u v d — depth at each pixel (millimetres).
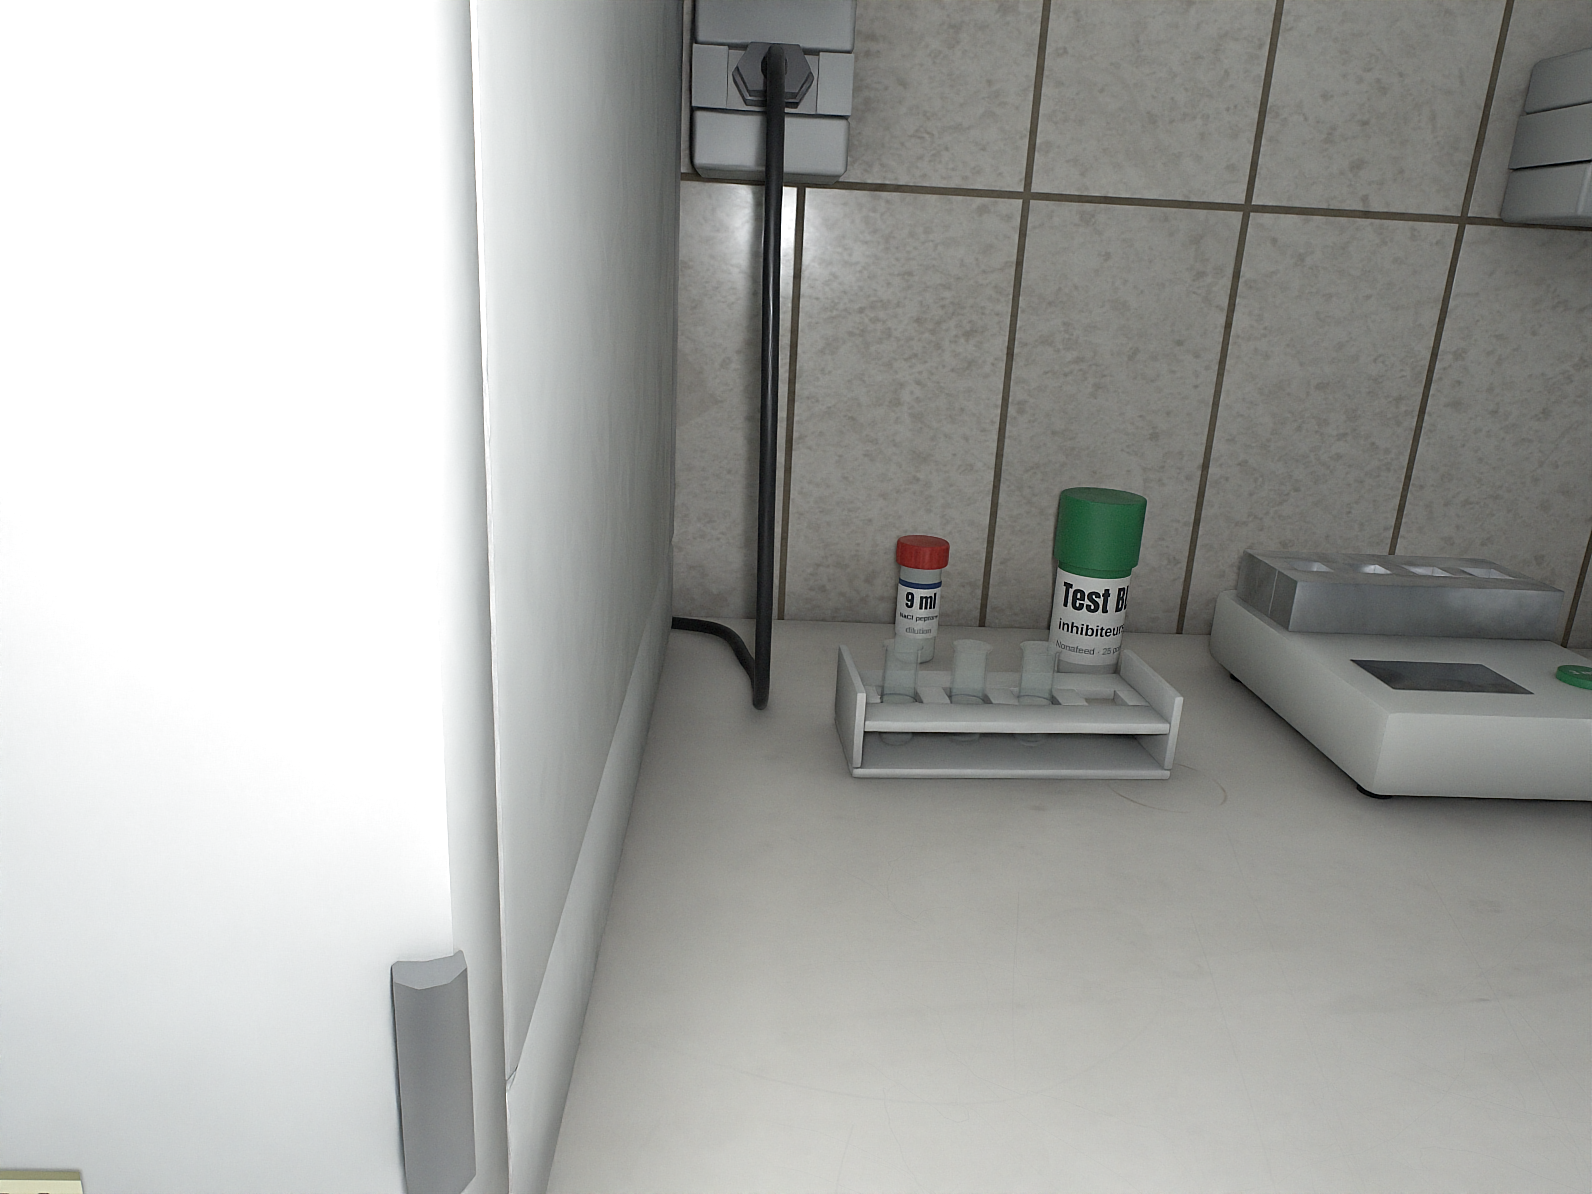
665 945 336
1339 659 487
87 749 139
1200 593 657
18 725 137
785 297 598
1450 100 581
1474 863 410
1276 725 528
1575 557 659
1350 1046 307
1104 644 571
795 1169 256
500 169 155
